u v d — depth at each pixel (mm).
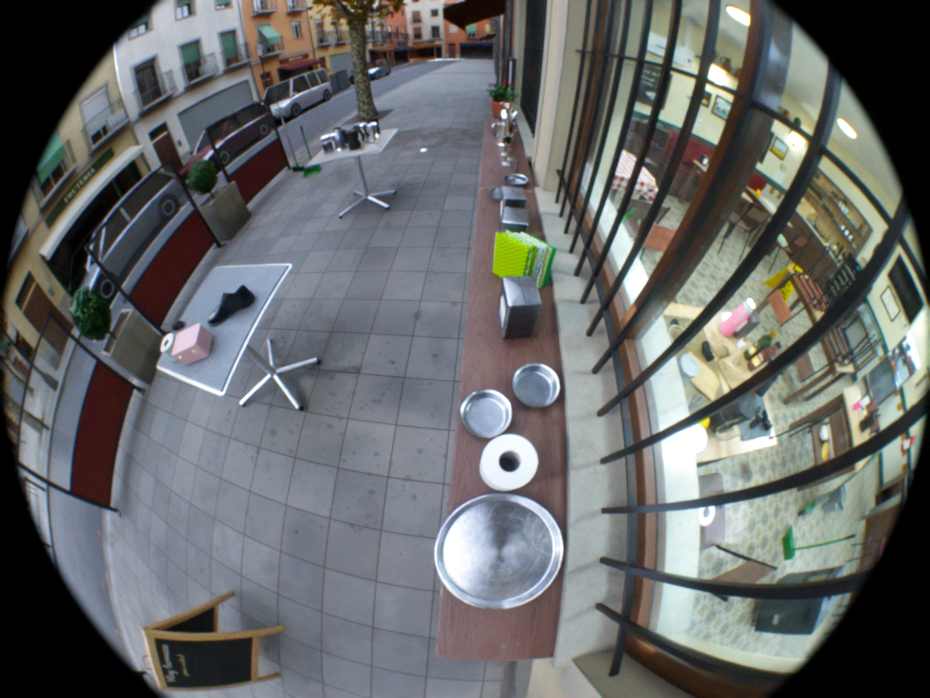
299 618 911
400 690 705
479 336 800
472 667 823
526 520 551
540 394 707
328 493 1338
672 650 153
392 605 1029
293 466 1403
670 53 206
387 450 1479
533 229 1059
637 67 313
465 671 807
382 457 1458
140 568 688
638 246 486
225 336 1004
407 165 3264
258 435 1486
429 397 1642
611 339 623
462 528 545
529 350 775
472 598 454
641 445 433
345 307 1998
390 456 1462
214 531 1107
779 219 145
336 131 1901
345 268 2218
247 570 1017
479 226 1065
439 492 1365
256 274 1200
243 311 1074
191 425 1474
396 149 3646
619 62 372
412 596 1064
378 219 2576
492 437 655
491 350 777
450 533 540
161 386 1624
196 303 1128
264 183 3163
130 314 1334
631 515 422
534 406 663
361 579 1097
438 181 2966
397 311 1967
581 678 259
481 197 1187
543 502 572
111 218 916
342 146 2032
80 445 649
